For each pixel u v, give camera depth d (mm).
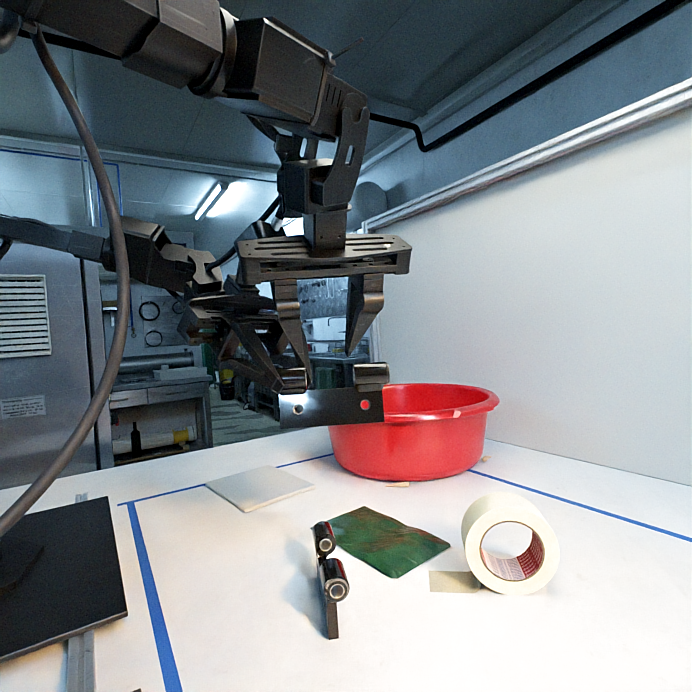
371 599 454
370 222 1340
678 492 671
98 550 546
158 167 4151
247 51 222
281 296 359
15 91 2960
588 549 525
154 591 493
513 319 953
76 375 1094
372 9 2402
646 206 717
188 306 419
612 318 775
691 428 685
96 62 2708
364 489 764
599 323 795
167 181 4821
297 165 308
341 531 599
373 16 2457
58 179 4567
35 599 448
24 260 1039
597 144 776
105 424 1127
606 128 734
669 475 716
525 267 918
